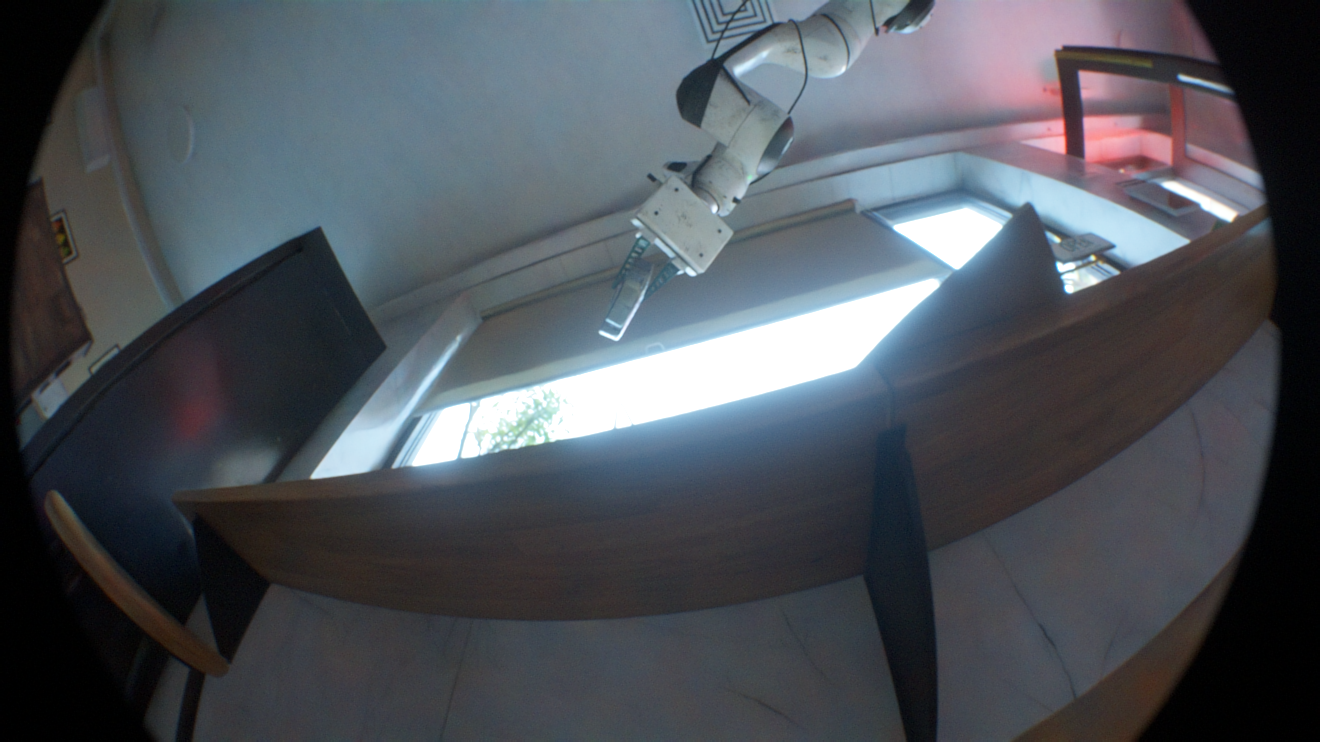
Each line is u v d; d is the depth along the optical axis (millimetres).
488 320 2037
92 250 1353
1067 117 1077
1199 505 159
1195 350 211
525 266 2001
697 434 272
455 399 1402
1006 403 248
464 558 366
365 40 1599
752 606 389
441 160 1978
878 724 230
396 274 2322
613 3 1582
